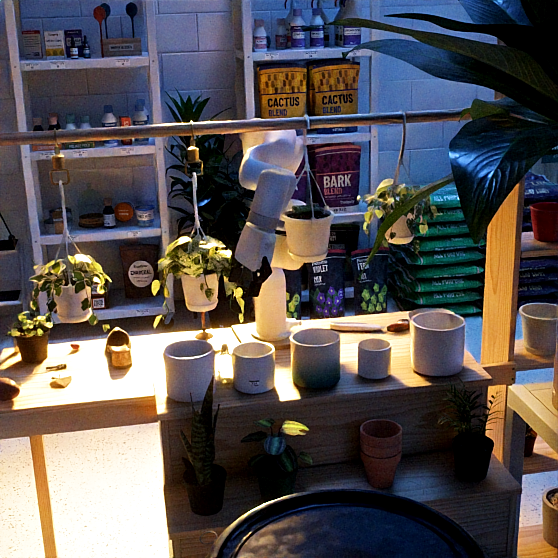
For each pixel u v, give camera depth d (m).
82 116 4.450
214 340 2.725
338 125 2.340
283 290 2.661
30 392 2.408
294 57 4.509
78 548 2.977
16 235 5.005
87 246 5.099
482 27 1.780
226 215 4.491
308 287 5.036
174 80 4.900
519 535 2.949
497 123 1.484
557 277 4.904
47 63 4.300
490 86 1.733
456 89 5.213
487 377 2.281
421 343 2.272
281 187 2.124
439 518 1.415
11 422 2.323
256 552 1.357
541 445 2.830
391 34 5.042
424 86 5.172
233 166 5.111
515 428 2.345
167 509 2.105
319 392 2.224
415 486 2.172
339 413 2.242
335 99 4.669
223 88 4.963
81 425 2.363
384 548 1.358
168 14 4.787
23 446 3.650
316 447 2.260
